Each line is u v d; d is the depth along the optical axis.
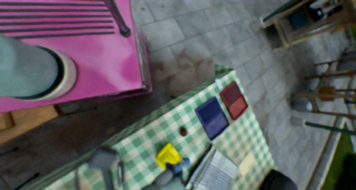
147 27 0.966
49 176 0.223
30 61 0.168
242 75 1.302
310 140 1.763
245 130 0.317
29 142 0.627
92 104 0.770
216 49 1.204
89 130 0.747
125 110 0.843
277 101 1.508
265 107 1.399
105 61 0.296
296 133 1.618
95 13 0.297
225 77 0.309
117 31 0.314
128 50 0.319
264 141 0.342
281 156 1.433
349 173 1.778
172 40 1.035
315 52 2.222
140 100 0.888
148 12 0.983
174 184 0.117
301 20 1.275
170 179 0.123
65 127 0.700
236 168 0.272
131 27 0.328
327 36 2.668
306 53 2.041
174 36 1.047
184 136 0.230
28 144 0.623
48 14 0.258
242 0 1.482
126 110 0.846
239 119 0.313
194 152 0.256
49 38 0.255
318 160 1.810
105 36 0.301
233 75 0.321
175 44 1.041
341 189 1.653
